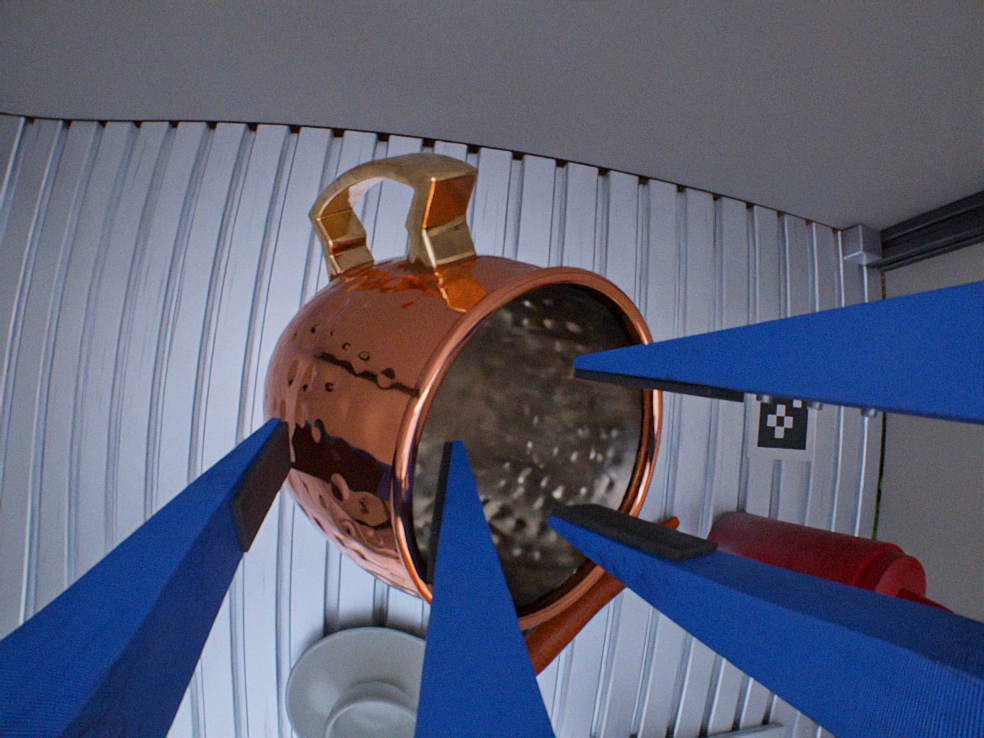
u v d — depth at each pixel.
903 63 0.224
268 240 0.375
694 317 0.417
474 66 0.298
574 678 0.374
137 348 0.339
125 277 0.341
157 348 0.343
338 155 0.389
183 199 0.353
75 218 0.342
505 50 0.280
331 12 0.248
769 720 0.403
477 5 0.243
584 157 0.401
